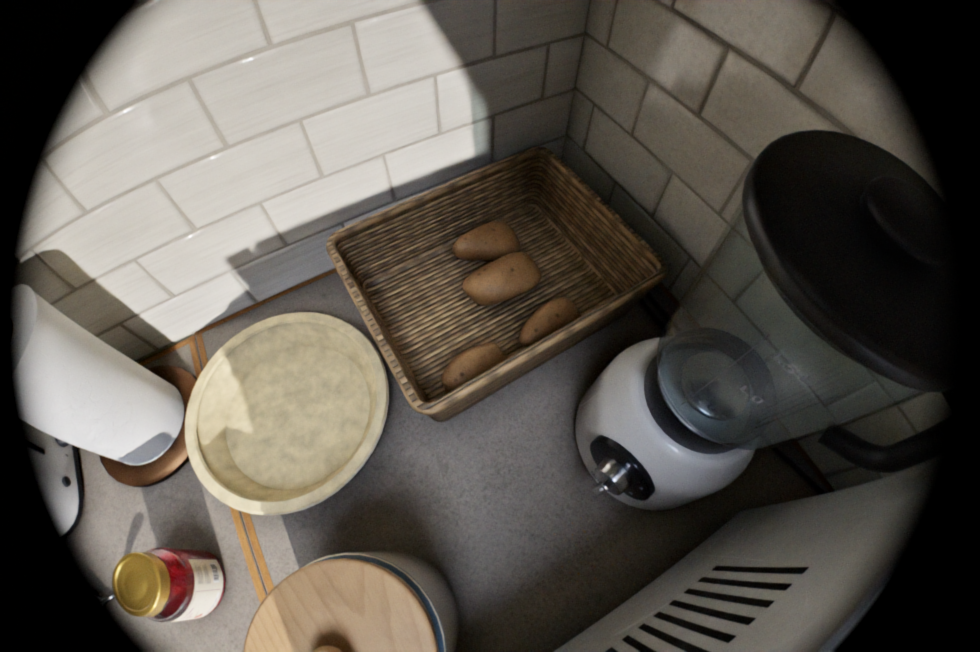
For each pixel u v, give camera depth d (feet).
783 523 1.025
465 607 1.308
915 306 0.464
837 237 0.516
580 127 1.931
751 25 1.024
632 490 1.255
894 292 0.474
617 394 1.227
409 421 1.614
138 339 1.642
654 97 1.467
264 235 1.604
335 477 1.368
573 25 1.544
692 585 1.046
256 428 1.573
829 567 0.662
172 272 1.493
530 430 1.599
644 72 1.449
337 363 1.710
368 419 1.589
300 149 1.403
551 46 1.582
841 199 0.551
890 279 0.483
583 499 1.477
